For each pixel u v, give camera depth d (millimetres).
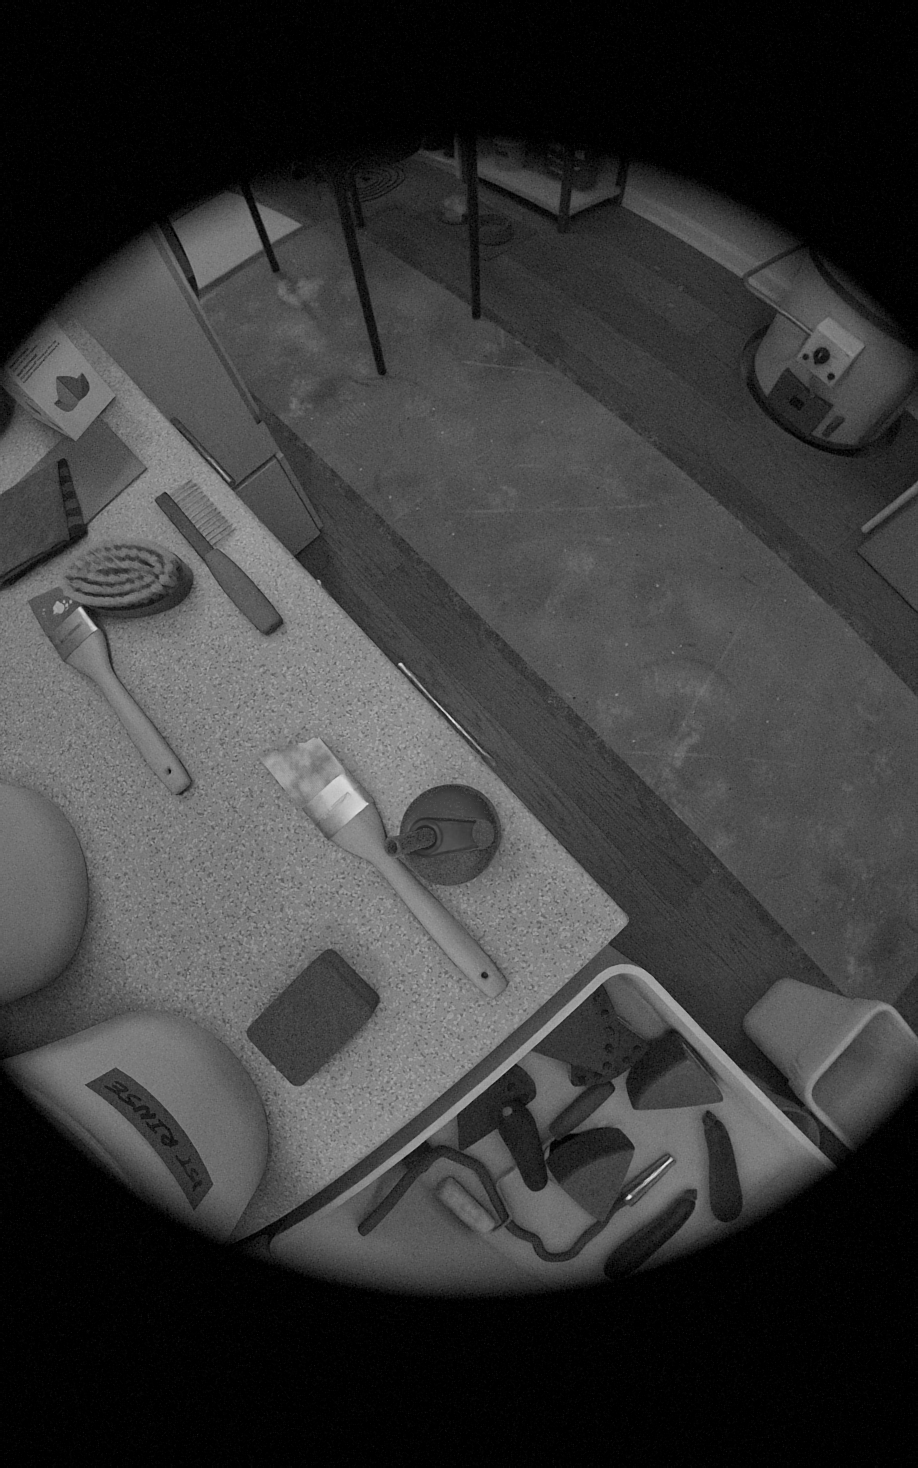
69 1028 420
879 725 1340
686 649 1402
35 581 508
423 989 419
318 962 396
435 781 451
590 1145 640
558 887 431
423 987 420
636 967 448
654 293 1655
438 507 1513
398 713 464
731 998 1229
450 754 455
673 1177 668
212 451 1012
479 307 1602
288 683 474
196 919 437
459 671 1417
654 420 1547
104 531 515
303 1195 387
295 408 1606
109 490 521
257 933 433
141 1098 297
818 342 1141
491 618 1441
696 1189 654
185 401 880
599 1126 690
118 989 426
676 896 1284
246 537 504
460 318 1654
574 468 1521
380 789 452
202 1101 340
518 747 1371
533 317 1645
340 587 1478
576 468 1521
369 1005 390
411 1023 414
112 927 437
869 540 1366
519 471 1526
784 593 1423
